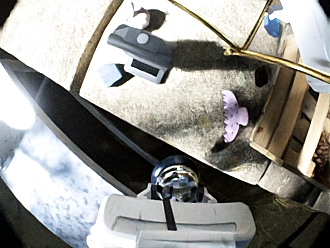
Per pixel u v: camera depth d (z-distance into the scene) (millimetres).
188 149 369
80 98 825
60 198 450
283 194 423
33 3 272
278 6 130
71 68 321
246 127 370
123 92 339
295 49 284
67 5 290
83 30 308
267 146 306
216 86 349
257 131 353
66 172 435
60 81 324
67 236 482
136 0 305
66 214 462
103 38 316
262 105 364
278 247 1472
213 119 361
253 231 145
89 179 443
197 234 86
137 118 350
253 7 321
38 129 407
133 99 343
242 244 138
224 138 370
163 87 343
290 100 272
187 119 357
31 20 283
